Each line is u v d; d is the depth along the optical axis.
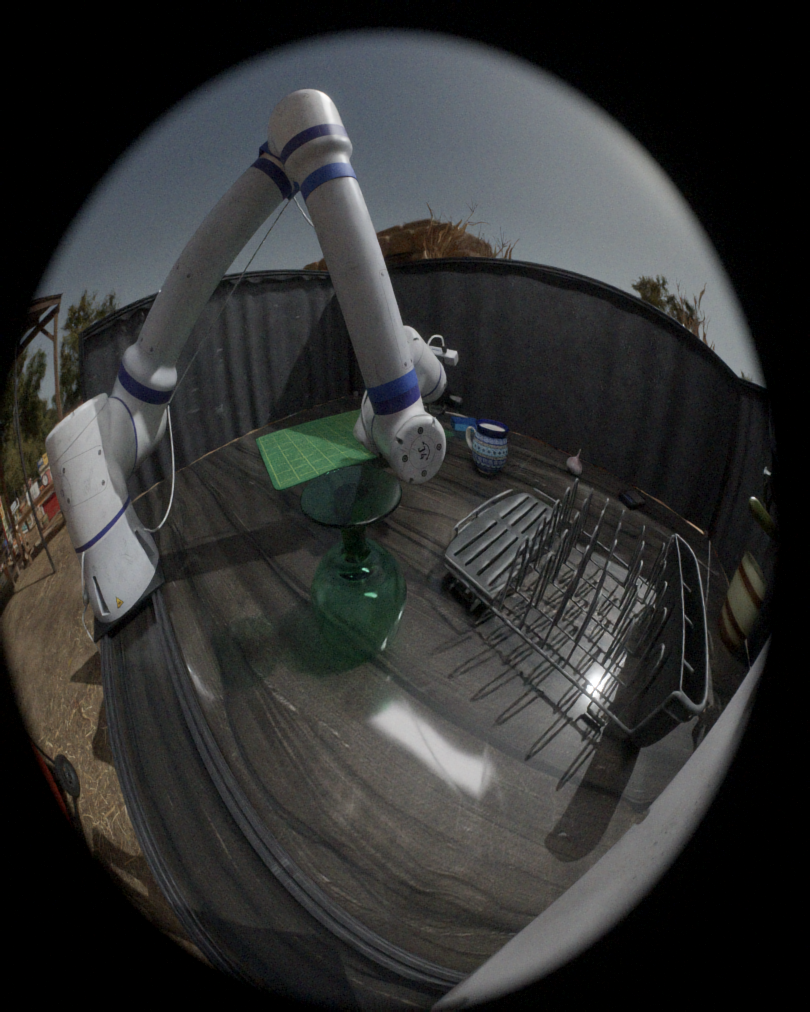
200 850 0.098
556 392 0.772
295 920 0.074
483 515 0.449
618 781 0.125
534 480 0.632
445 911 0.088
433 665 0.287
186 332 0.343
